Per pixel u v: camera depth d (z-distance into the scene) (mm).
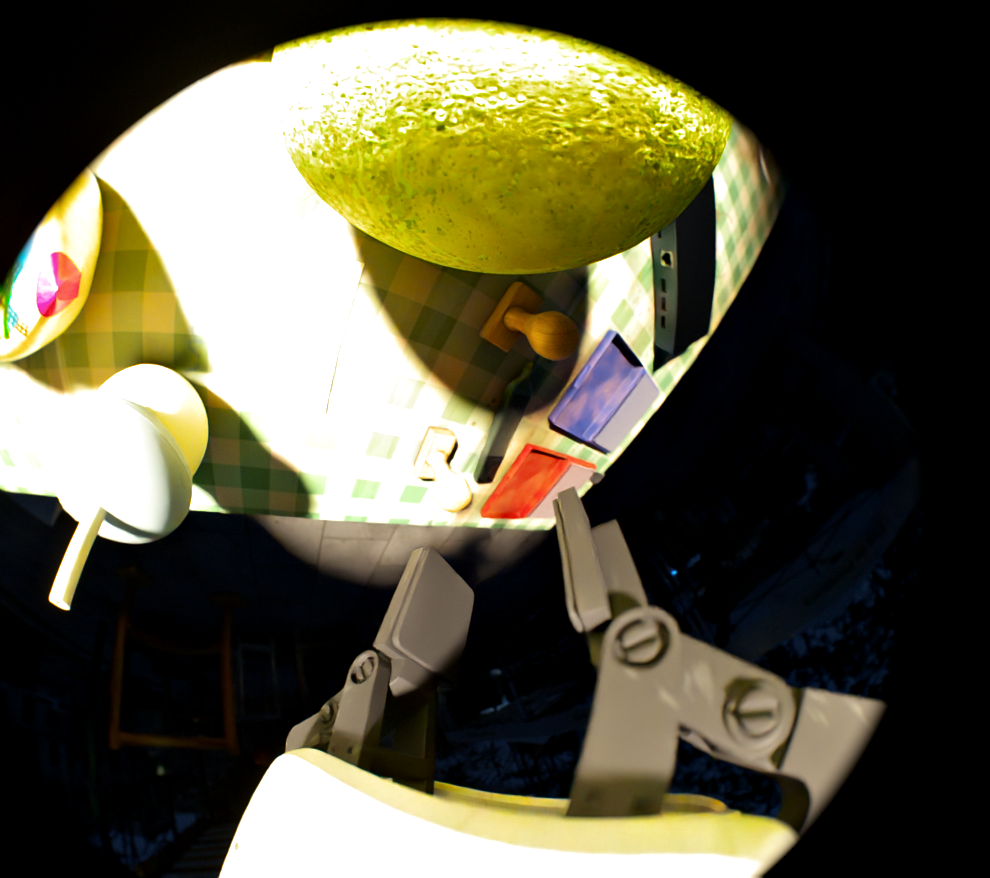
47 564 578
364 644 3200
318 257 95
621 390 225
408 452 220
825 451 1353
